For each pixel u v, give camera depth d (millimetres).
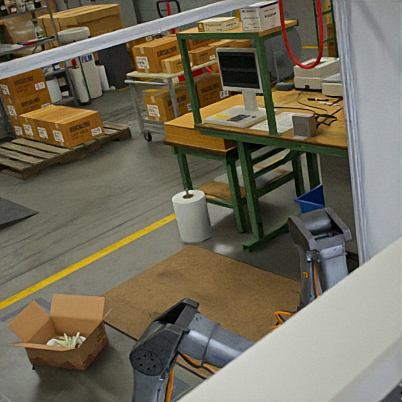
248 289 3427
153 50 5619
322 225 1283
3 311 3668
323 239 1228
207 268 3713
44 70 7837
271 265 3629
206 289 3500
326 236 1283
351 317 201
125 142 6338
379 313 200
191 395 180
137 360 1008
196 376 2843
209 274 3645
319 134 2961
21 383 3015
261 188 4141
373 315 200
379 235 1670
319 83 3596
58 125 6069
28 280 3969
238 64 3319
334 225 1302
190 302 1017
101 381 2925
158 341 973
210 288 3503
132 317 3368
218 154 3803
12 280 4007
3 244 4545
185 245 4043
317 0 2647
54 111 6529
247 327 3110
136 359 1008
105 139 6253
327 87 3471
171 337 959
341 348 188
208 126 3385
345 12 1446
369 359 181
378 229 1664
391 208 1602
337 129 2982
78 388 2907
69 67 8014
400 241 239
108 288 3706
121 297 3577
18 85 6798
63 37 8014
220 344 968
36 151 6164
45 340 3249
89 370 3017
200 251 3923
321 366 182
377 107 1502
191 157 5581
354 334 193
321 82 3597
